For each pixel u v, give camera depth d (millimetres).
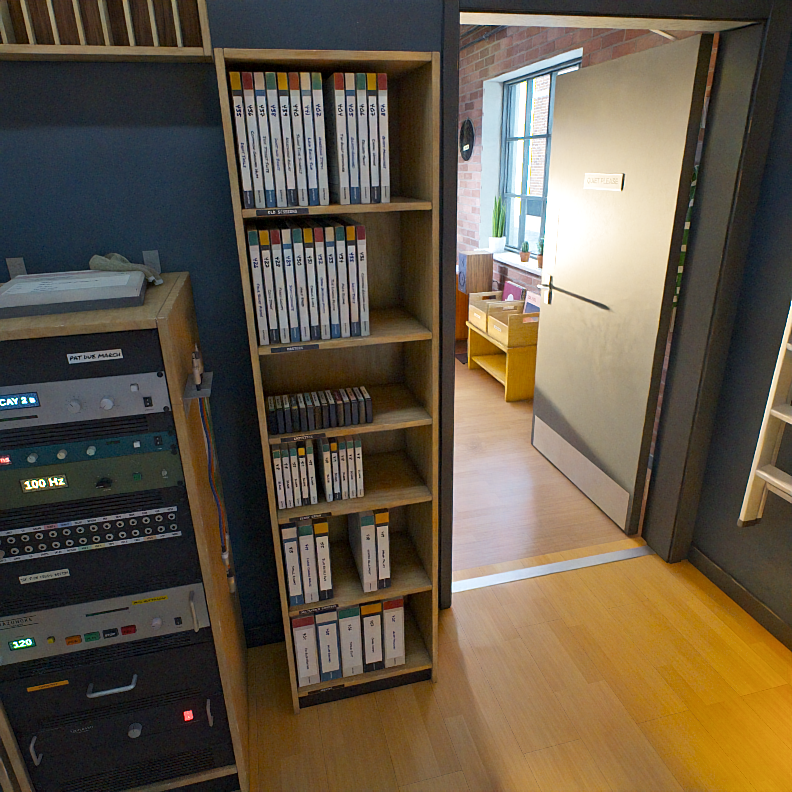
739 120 1947
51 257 1574
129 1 1363
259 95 1280
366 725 1869
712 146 2070
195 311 1714
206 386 1293
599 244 2715
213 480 1394
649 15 1728
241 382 1824
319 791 1675
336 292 1474
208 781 1645
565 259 3022
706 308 2183
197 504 1303
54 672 1377
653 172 2306
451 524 2204
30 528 1243
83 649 1377
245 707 1838
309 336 1498
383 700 1954
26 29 1356
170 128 1535
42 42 1340
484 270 4922
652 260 2370
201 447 1464
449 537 2221
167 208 1600
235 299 1730
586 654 2115
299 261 1425
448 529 2206
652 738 1803
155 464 1260
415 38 1600
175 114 1526
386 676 1948
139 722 1493
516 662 2089
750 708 1893
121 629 1376
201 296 1704
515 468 3402
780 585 2130
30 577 1282
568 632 2215
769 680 1992
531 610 2328
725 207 2044
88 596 1333
